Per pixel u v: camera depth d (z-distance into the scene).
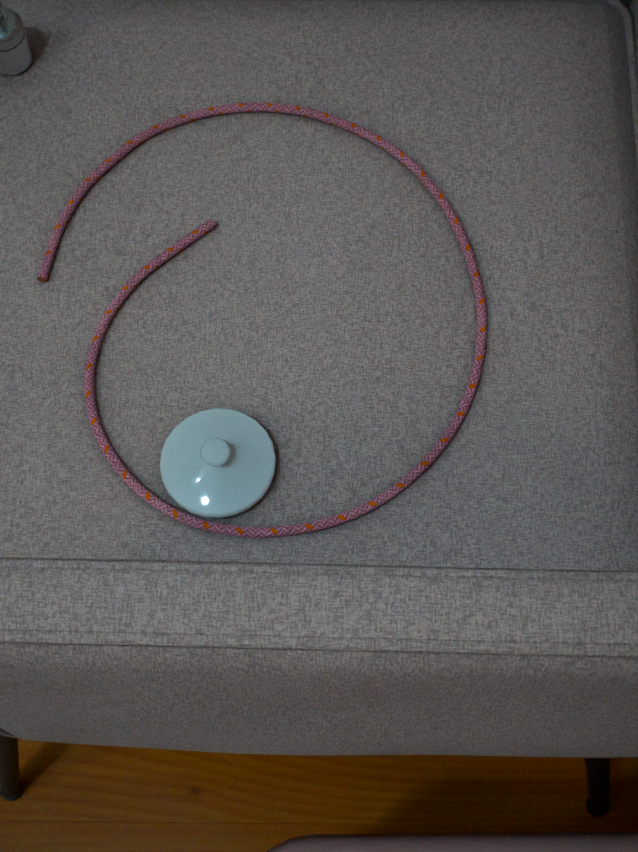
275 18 0.765
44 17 0.767
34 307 0.694
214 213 0.715
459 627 0.435
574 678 0.451
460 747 0.591
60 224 0.709
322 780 1.027
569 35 0.755
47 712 0.541
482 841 0.622
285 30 0.759
